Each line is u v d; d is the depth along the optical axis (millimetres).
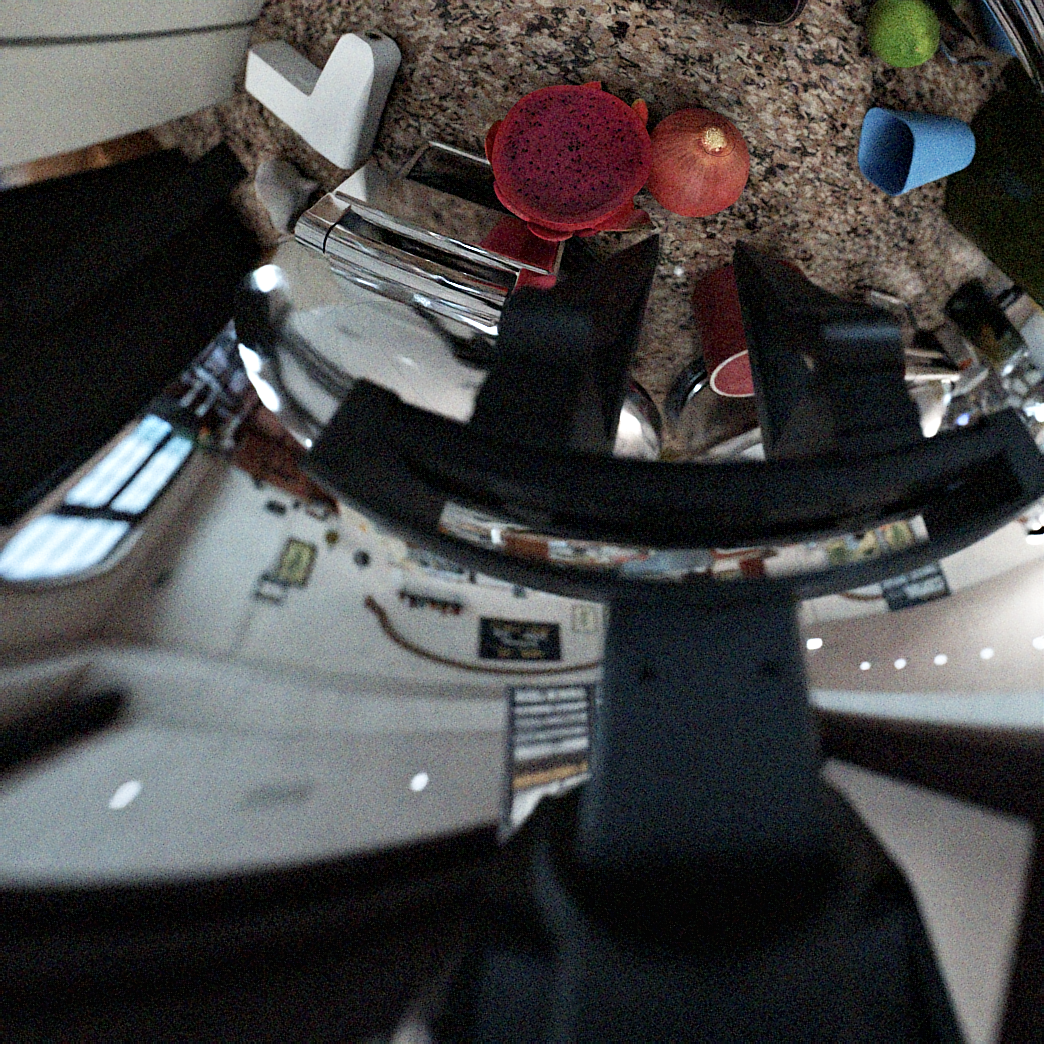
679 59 220
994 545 2934
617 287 86
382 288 119
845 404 55
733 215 297
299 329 94
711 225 299
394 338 116
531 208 164
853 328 64
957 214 316
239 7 82
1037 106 225
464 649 2062
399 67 178
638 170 193
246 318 86
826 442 54
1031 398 507
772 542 53
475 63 193
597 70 214
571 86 189
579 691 753
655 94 230
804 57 231
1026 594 1515
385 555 2699
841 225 325
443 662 1678
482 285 145
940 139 223
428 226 150
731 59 225
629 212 197
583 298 66
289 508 2049
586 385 59
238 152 149
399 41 169
